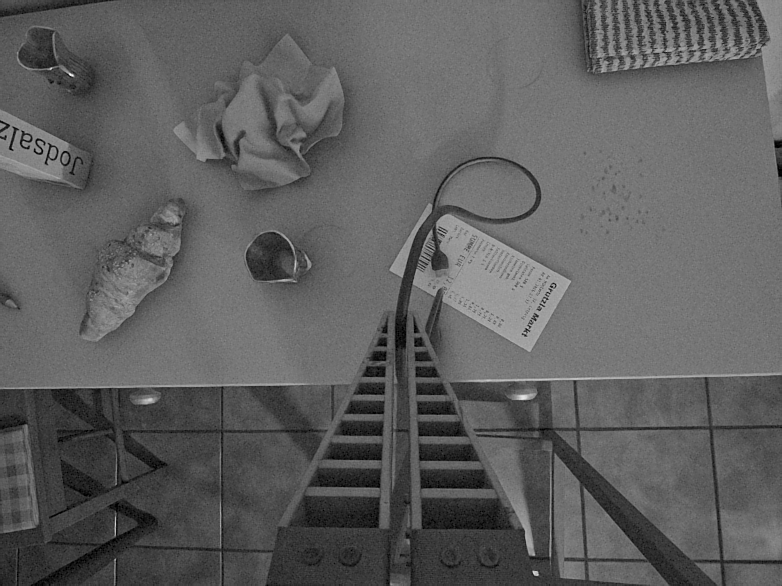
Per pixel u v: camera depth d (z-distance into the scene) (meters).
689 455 1.200
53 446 1.010
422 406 0.140
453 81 0.463
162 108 0.502
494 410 1.273
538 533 1.229
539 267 0.434
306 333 0.458
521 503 1.241
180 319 0.476
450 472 0.117
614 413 1.233
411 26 0.475
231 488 1.345
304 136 0.462
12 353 0.497
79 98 0.517
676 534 1.186
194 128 0.484
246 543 1.325
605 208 0.433
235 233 0.477
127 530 1.373
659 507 1.197
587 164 0.439
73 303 0.493
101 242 0.496
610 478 1.219
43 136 0.445
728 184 0.421
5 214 0.515
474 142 0.455
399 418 1.303
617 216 0.431
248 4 0.501
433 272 0.446
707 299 0.414
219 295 0.473
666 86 0.436
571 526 1.220
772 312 0.406
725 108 0.427
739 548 1.164
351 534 0.101
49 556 1.397
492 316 0.435
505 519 0.106
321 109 0.452
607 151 0.438
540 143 0.446
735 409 1.196
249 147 0.456
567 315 0.428
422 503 0.111
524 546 0.099
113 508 1.386
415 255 0.178
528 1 0.461
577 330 0.426
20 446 0.938
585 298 0.427
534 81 0.453
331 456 0.127
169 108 0.501
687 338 0.413
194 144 0.482
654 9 0.428
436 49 0.469
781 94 0.827
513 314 0.433
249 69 0.469
